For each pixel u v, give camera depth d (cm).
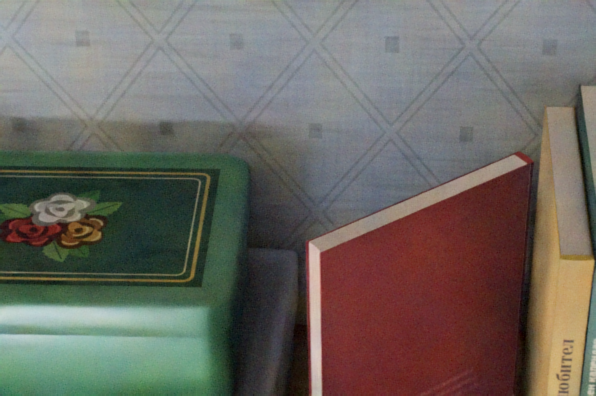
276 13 90.6
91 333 81.9
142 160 91.3
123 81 93.9
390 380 85.7
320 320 80.0
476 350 88.8
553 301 79.6
